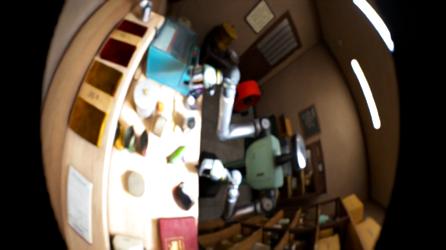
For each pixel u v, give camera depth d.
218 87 2.395
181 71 0.581
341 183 0.833
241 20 1.637
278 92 2.488
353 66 0.568
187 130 0.642
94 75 0.107
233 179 0.560
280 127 1.870
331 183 1.024
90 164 0.085
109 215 0.234
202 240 0.819
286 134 1.823
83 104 0.081
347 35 0.454
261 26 1.664
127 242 0.223
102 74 0.126
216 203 1.567
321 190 0.940
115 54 0.155
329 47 1.246
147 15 0.233
